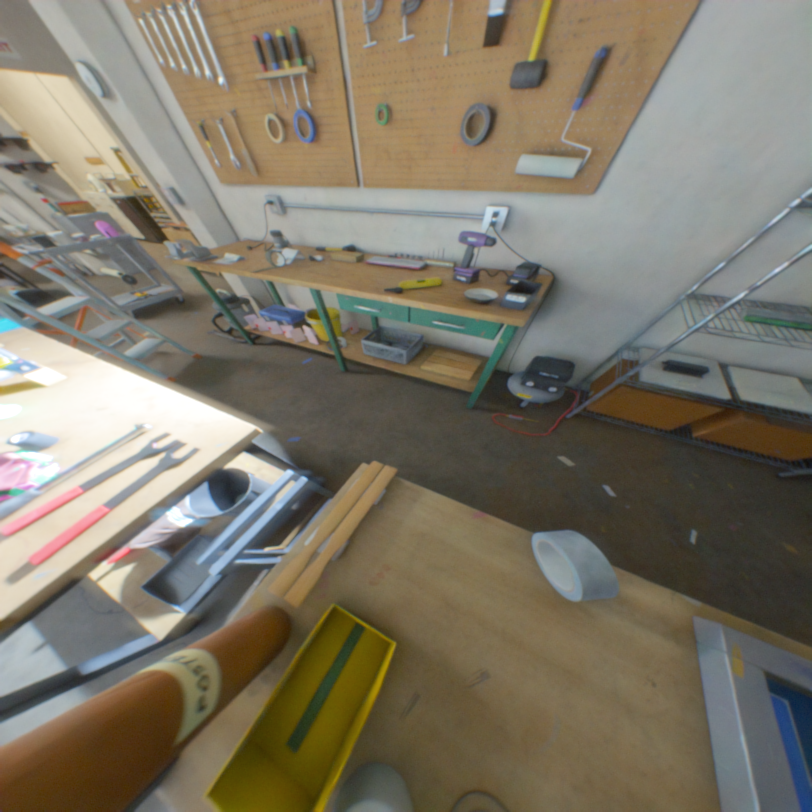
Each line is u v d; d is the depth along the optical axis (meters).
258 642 0.278
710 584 1.023
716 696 0.287
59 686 0.567
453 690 0.303
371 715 0.291
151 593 0.858
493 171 1.027
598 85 0.767
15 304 1.357
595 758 0.268
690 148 0.806
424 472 1.399
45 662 0.895
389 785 0.247
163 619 0.835
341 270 1.383
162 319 2.754
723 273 1.020
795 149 0.736
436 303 1.068
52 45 2.704
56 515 0.495
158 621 0.832
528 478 1.364
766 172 0.787
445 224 1.286
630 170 0.894
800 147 0.731
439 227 1.310
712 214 0.903
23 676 0.871
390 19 0.819
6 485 0.518
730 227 0.911
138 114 1.355
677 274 1.081
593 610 0.354
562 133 0.873
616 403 1.404
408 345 1.962
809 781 0.255
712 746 0.271
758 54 0.648
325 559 0.380
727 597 0.993
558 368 1.461
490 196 1.116
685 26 0.656
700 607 0.354
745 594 0.999
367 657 0.323
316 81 1.015
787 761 0.246
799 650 0.323
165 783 0.262
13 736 0.781
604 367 1.615
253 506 0.795
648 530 1.170
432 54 0.844
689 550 1.110
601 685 0.304
